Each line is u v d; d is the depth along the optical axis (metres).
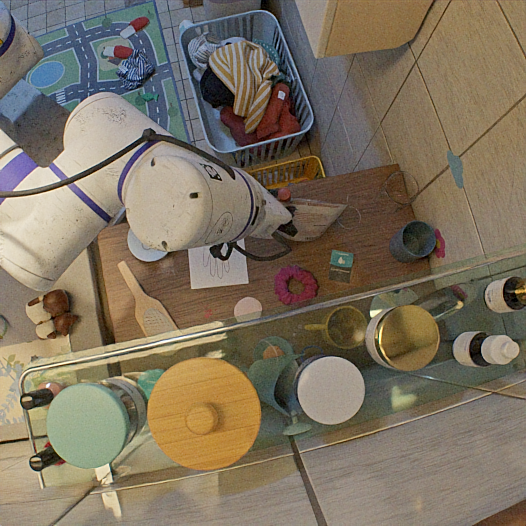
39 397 0.339
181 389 0.300
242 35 1.712
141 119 0.485
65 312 0.783
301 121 1.644
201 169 0.440
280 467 0.343
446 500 0.206
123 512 0.299
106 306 0.907
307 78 1.539
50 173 0.462
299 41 1.511
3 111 1.077
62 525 0.284
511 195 0.567
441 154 0.740
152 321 0.838
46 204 0.451
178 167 0.422
